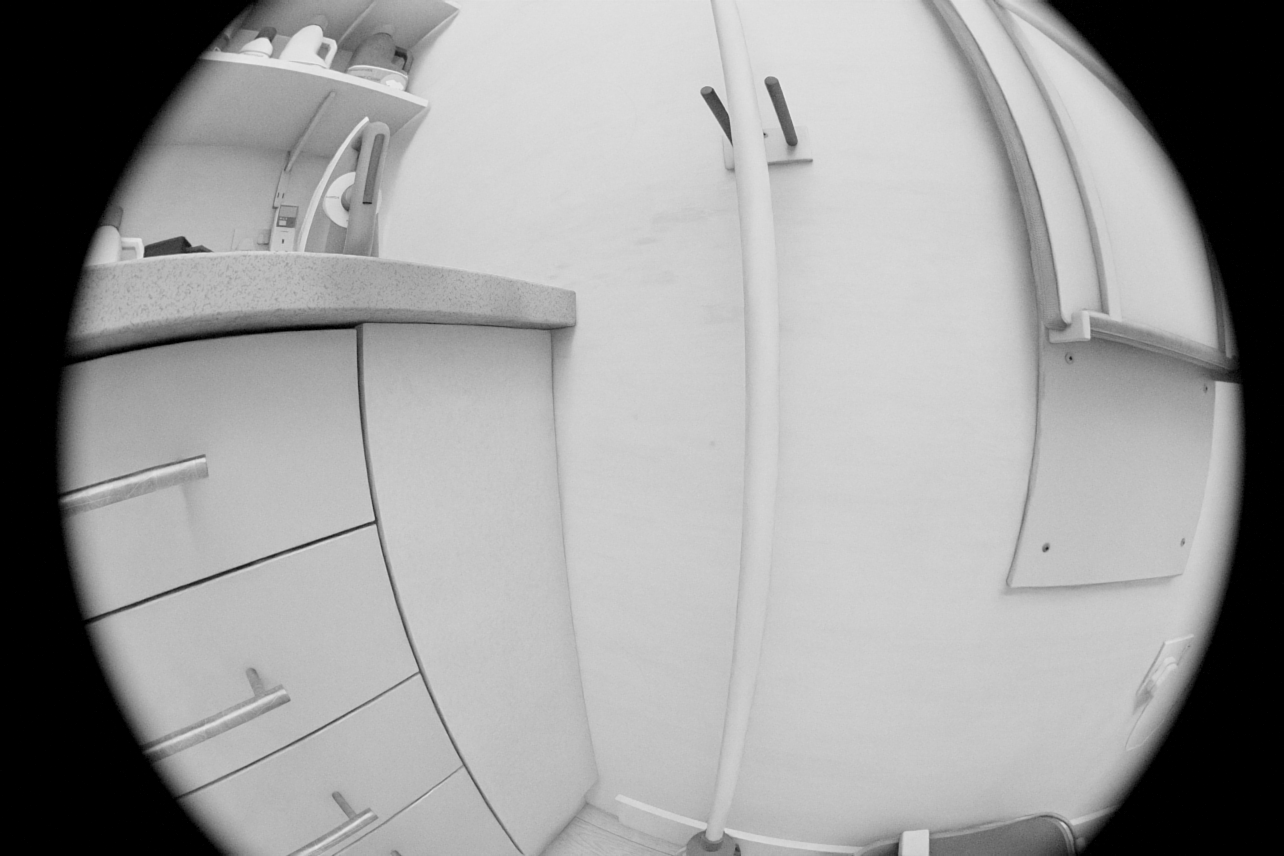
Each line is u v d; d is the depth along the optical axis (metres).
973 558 0.266
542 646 0.423
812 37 0.231
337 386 0.218
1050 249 0.161
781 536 0.345
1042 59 0.087
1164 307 0.098
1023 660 0.239
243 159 0.321
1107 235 0.116
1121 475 0.171
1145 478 0.153
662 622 0.418
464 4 0.415
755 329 0.232
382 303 0.210
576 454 0.430
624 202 0.357
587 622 0.468
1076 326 0.155
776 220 0.300
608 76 0.334
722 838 0.332
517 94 0.391
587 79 0.345
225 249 0.364
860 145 0.250
